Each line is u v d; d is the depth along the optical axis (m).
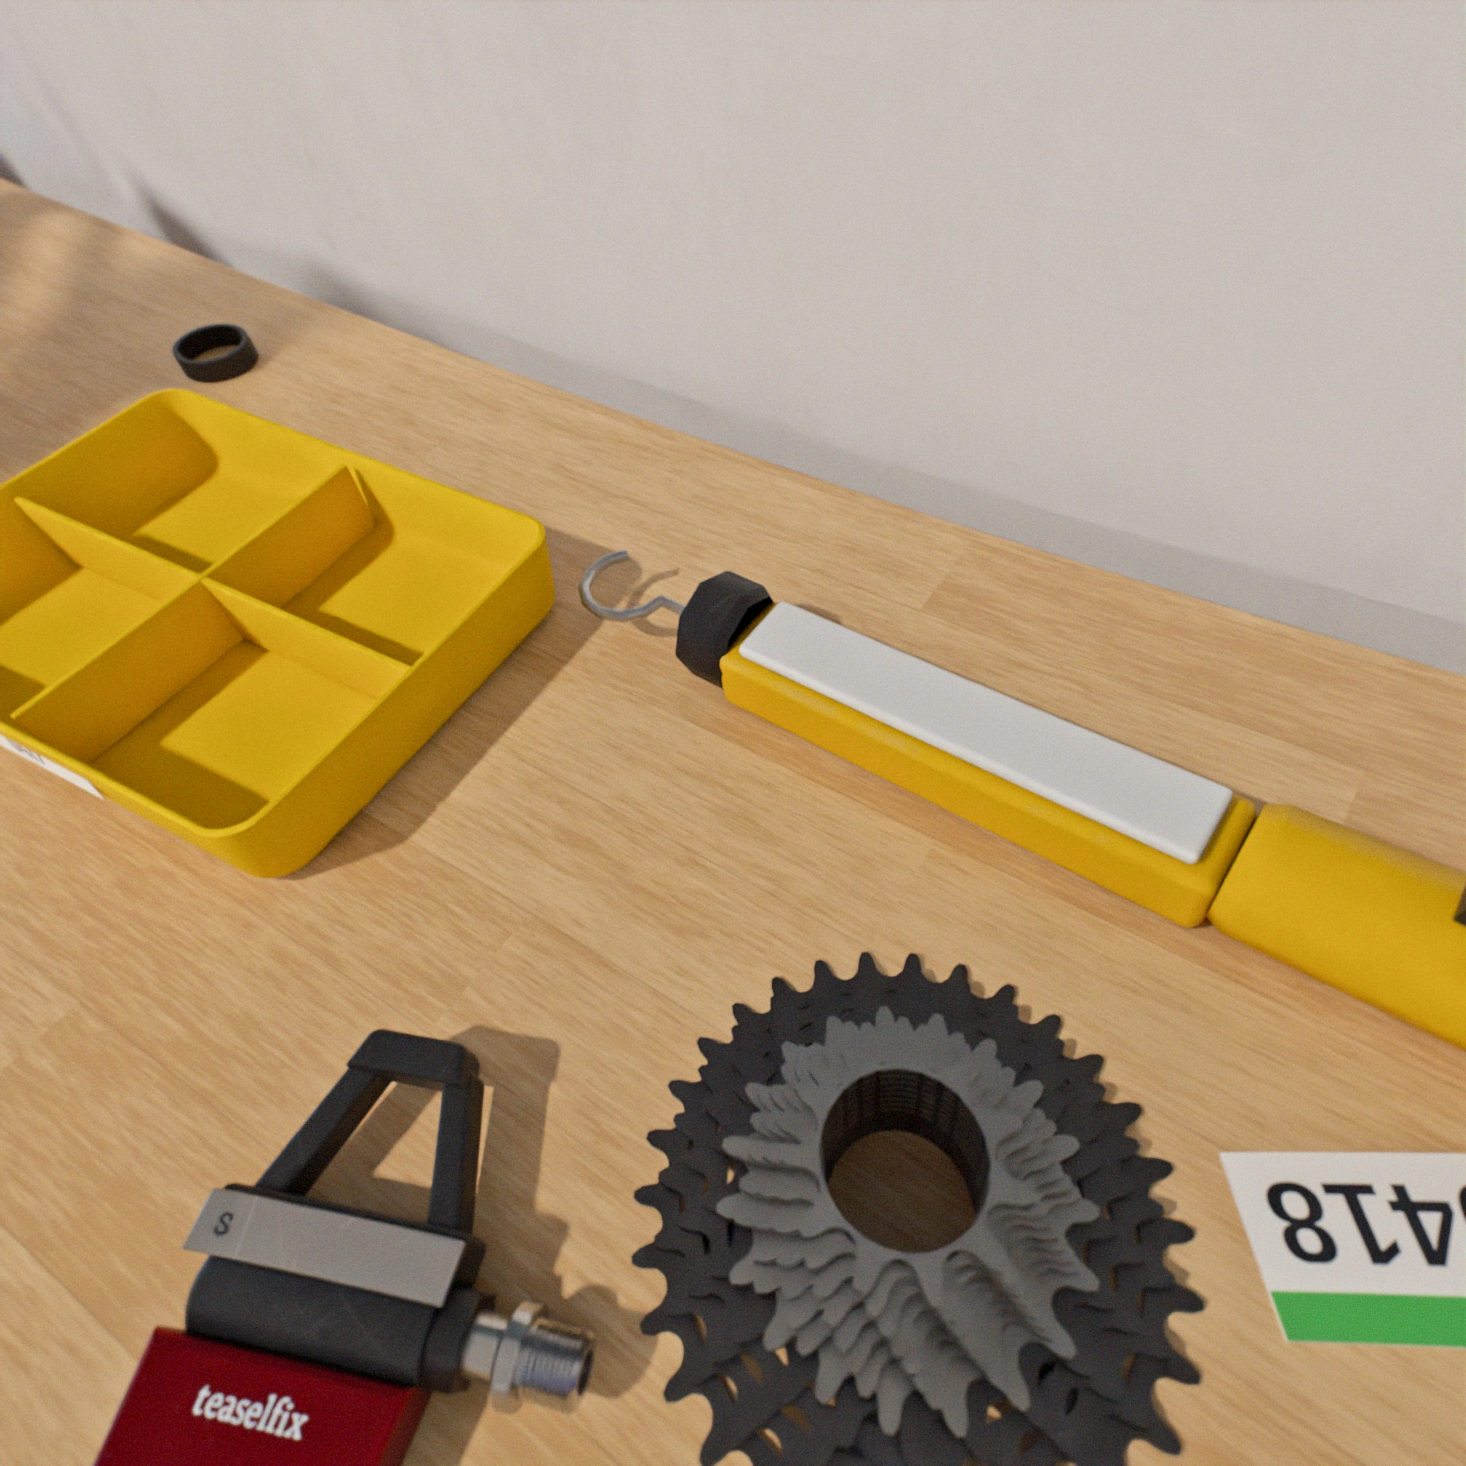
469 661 0.342
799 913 0.291
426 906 0.305
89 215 0.607
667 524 0.404
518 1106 0.265
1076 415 0.376
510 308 0.516
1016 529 0.427
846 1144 0.247
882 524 0.391
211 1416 0.217
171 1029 0.290
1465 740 0.307
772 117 0.366
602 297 0.473
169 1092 0.279
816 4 0.333
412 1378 0.218
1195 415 0.352
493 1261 0.244
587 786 0.327
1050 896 0.287
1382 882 0.243
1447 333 0.300
